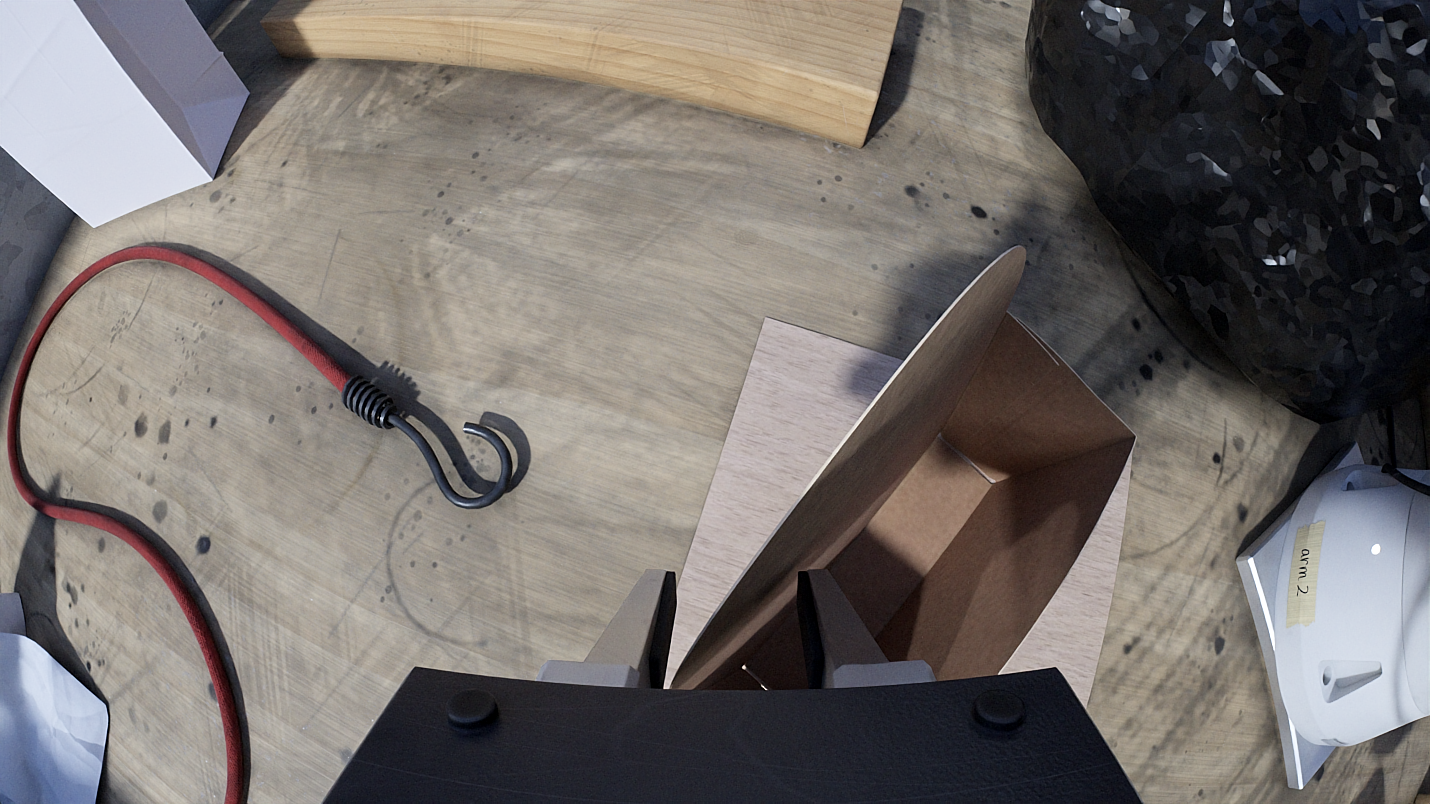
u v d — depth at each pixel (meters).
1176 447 0.237
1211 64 0.155
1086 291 0.258
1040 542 0.173
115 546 0.217
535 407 0.240
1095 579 0.220
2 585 0.203
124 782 0.181
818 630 0.113
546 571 0.222
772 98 0.264
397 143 0.280
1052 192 0.274
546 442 0.236
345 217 0.267
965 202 0.270
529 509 0.229
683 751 0.060
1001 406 0.200
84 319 0.255
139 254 0.259
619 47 0.258
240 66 0.311
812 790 0.054
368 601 0.217
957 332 0.116
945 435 0.234
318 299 0.254
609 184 0.270
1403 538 0.140
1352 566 0.163
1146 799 0.192
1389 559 0.144
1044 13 0.220
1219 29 0.144
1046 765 0.052
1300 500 0.215
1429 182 0.095
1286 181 0.156
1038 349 0.172
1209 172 0.182
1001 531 0.198
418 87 0.292
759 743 0.061
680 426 0.238
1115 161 0.223
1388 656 0.133
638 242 0.261
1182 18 0.158
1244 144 0.162
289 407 0.239
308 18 0.269
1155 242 0.228
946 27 0.309
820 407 0.240
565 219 0.264
